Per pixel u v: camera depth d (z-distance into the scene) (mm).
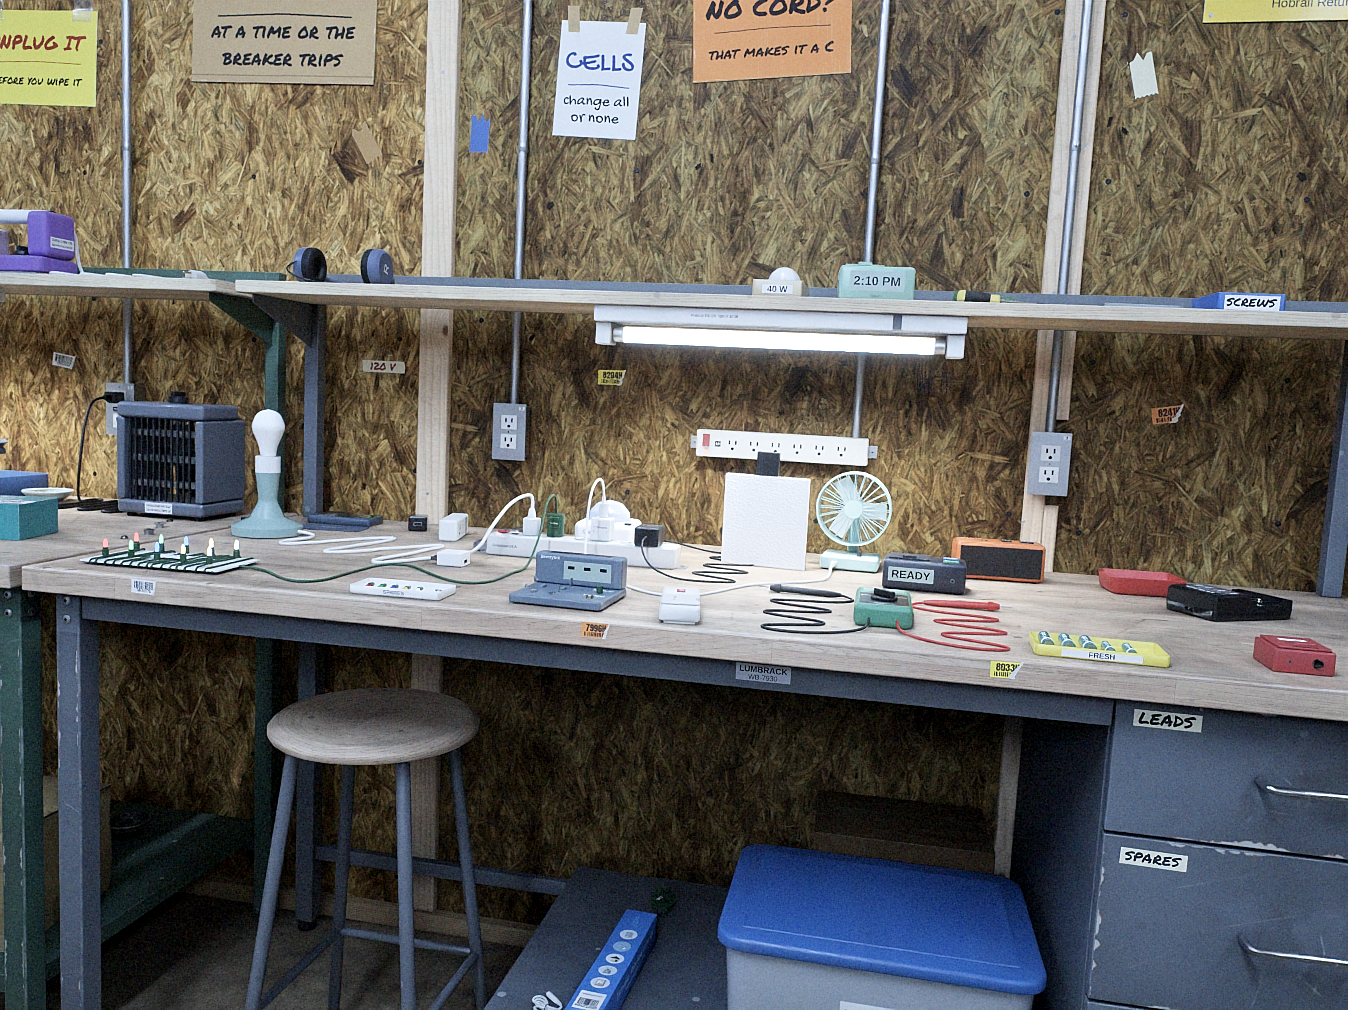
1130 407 1889
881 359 1969
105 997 1954
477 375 2134
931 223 1929
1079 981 1305
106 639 2372
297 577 1485
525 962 1747
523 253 2070
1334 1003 1207
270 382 2131
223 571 1495
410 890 1531
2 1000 1929
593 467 2103
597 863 2180
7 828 1560
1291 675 1195
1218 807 1213
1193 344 1858
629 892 2012
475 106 2083
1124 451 1898
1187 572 1895
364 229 2155
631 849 2162
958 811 1880
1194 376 1862
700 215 2013
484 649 1383
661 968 1749
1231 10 1794
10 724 1542
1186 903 1230
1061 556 1937
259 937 1572
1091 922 1274
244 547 1723
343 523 2046
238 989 2001
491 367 2127
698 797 2122
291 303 2022
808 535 2028
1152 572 1760
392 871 2279
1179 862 1227
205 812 2361
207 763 2348
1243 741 1201
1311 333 1645
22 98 2285
